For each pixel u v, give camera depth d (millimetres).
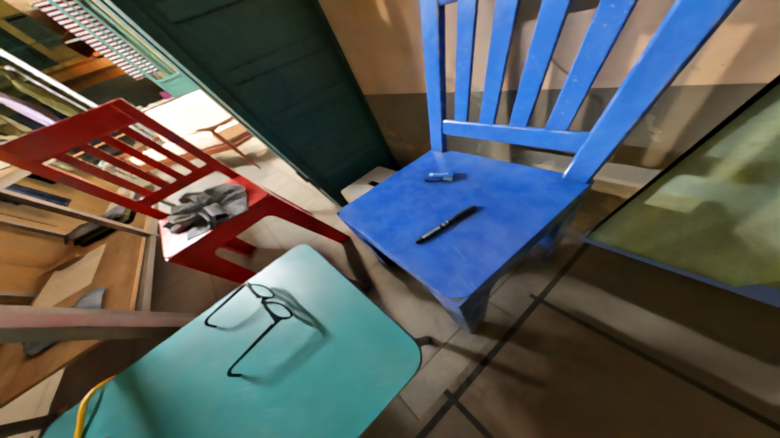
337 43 591
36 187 1719
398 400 518
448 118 570
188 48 456
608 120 262
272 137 648
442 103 419
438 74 375
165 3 403
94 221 998
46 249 1323
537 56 268
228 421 283
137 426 312
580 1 266
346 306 350
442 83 388
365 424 241
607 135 273
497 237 318
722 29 224
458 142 625
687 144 318
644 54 208
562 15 229
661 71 208
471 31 298
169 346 397
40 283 1139
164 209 1905
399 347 286
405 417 493
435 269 310
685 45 189
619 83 307
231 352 352
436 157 516
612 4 203
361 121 791
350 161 878
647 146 350
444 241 340
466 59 329
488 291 335
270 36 515
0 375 703
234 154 2512
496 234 322
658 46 199
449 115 559
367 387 265
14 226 1280
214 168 775
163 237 642
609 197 472
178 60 451
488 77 326
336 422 250
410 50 469
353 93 714
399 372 266
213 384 323
